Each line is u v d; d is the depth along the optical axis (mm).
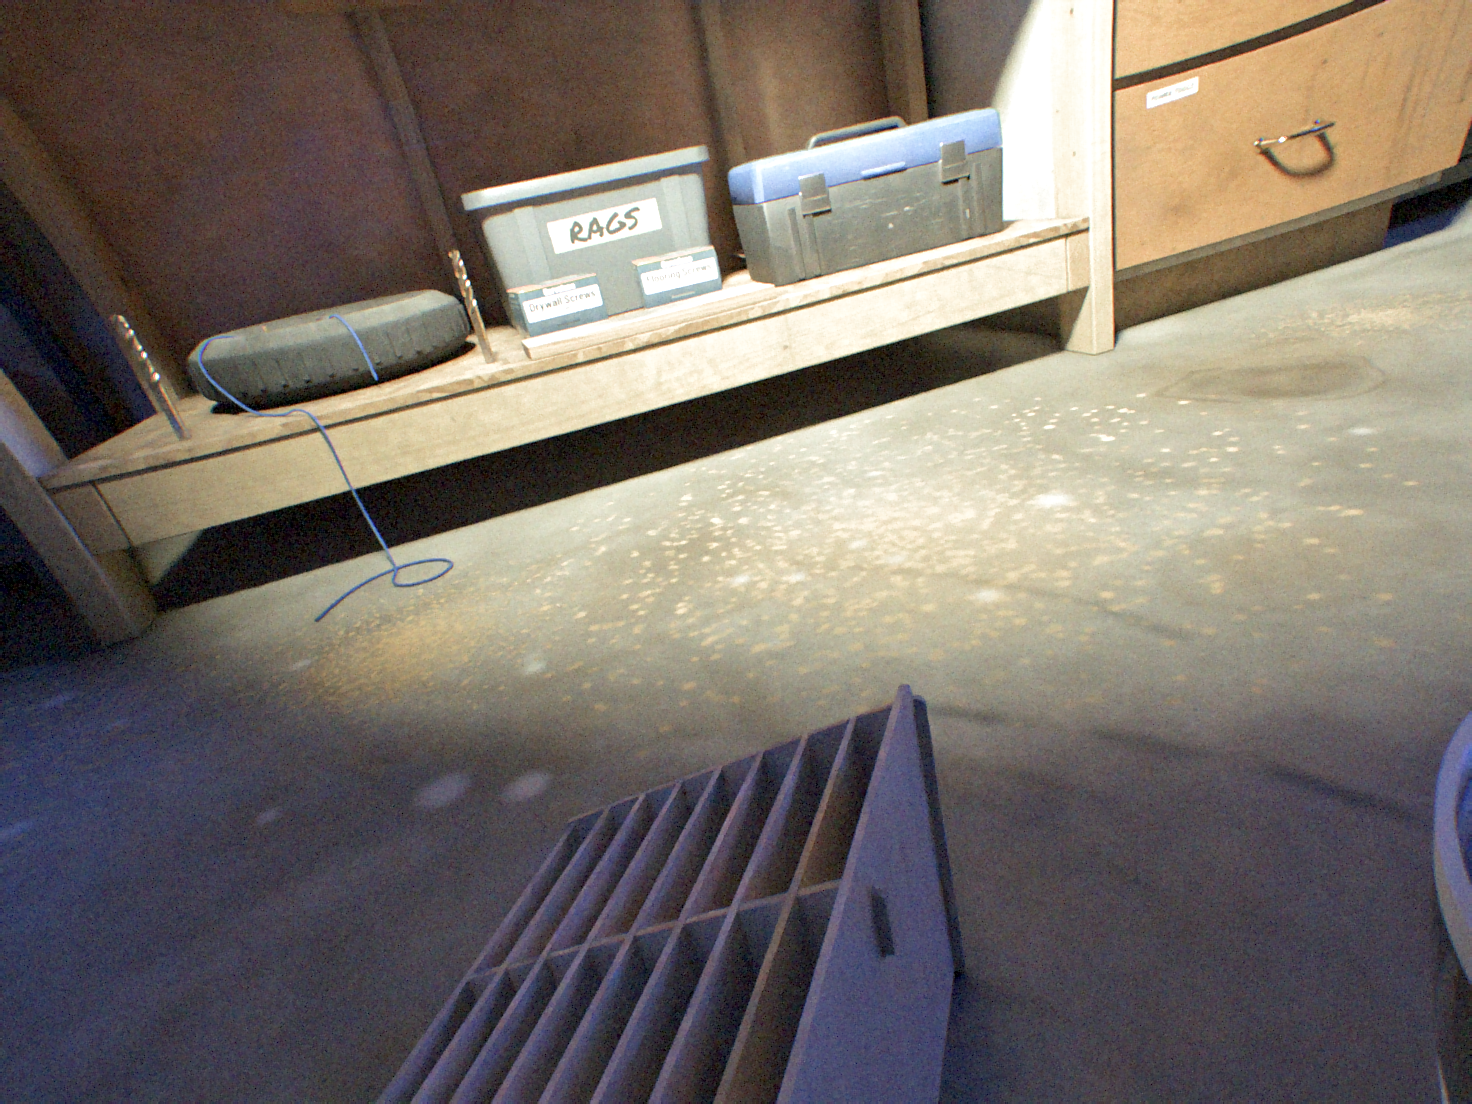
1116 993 412
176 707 901
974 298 1316
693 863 394
